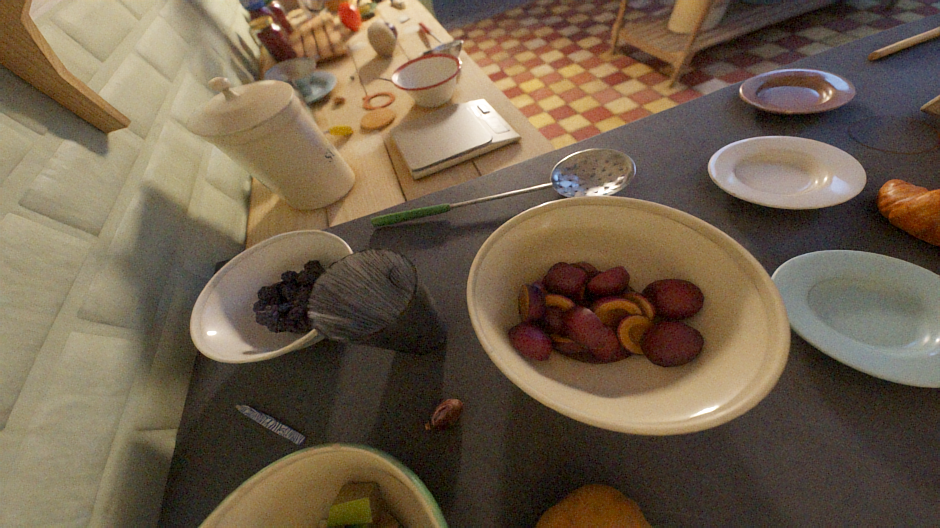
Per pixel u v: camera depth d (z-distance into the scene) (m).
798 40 1.891
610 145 0.474
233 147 0.444
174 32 0.674
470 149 0.556
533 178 0.464
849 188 0.339
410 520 0.244
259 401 0.340
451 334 0.342
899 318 0.276
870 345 0.268
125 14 0.558
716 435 0.256
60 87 0.363
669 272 0.296
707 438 0.255
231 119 0.423
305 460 0.230
